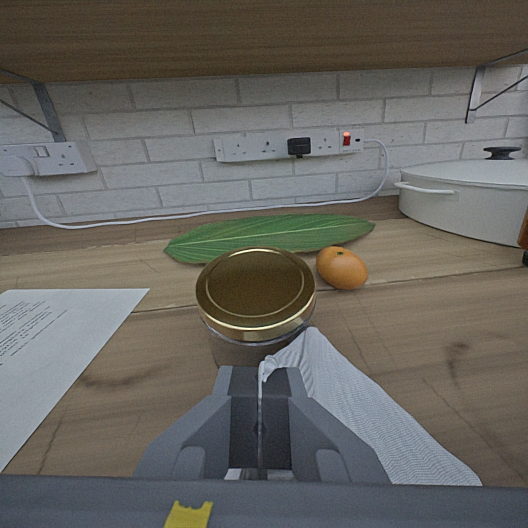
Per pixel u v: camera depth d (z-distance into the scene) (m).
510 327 0.147
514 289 0.182
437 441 0.095
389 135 0.465
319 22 0.241
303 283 0.126
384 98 0.440
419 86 0.439
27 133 0.397
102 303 0.196
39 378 0.132
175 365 0.136
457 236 0.282
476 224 0.263
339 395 0.110
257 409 0.057
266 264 0.149
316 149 0.427
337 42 0.292
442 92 0.447
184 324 0.167
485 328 0.147
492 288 0.185
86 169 0.398
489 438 0.095
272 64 0.357
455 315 0.160
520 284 0.187
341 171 0.481
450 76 0.439
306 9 0.216
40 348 0.153
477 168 0.279
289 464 0.052
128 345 0.152
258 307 0.110
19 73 0.327
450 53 0.359
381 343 0.141
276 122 0.434
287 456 0.053
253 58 0.327
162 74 0.370
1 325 0.177
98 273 0.248
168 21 0.221
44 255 0.304
